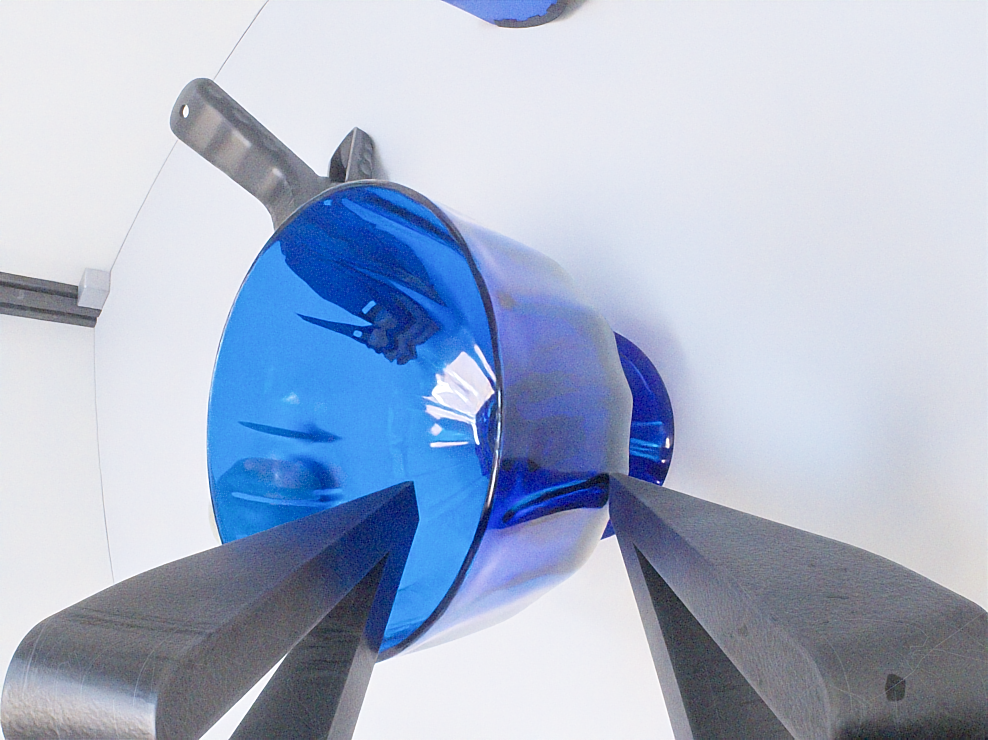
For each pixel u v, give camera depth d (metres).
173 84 0.485
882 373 0.139
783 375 0.158
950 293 0.128
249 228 0.384
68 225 0.562
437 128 0.268
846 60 0.149
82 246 0.598
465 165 0.252
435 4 0.285
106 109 0.470
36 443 0.536
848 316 0.147
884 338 0.140
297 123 0.362
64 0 0.365
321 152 0.335
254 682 0.054
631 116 0.200
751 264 0.167
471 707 0.215
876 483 0.137
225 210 0.418
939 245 0.130
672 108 0.189
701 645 0.077
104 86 0.448
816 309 0.153
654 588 0.087
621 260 0.197
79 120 0.464
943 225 0.130
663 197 0.189
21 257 0.560
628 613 0.180
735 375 0.168
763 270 0.165
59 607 0.467
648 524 0.085
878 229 0.142
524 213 0.227
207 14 0.438
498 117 0.243
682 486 0.174
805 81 0.158
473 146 0.250
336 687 0.076
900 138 0.138
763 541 0.064
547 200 0.221
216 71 0.496
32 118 0.434
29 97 0.417
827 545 0.059
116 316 0.599
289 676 0.078
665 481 0.178
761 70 0.168
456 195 0.253
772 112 0.165
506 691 0.205
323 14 0.370
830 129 0.153
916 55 0.134
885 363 0.139
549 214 0.219
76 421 0.591
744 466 0.163
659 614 0.083
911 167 0.136
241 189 0.404
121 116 0.485
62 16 0.375
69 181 0.515
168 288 0.482
